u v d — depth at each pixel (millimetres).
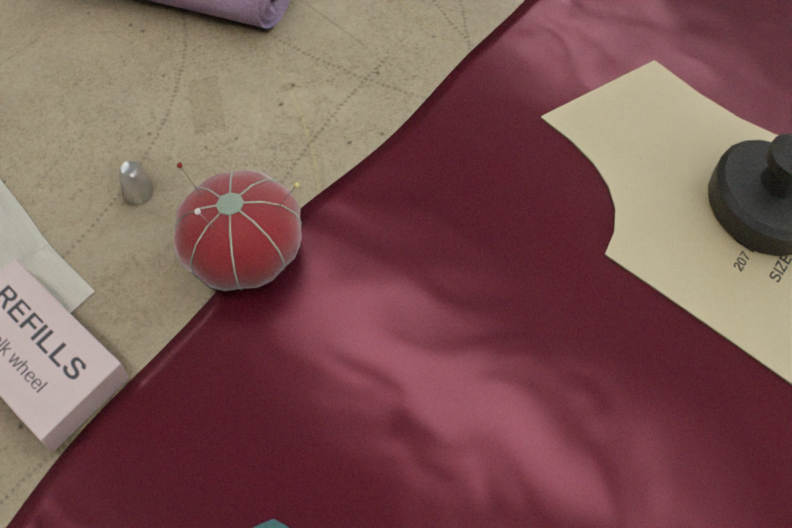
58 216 433
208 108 481
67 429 355
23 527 335
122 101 483
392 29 526
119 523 341
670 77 511
